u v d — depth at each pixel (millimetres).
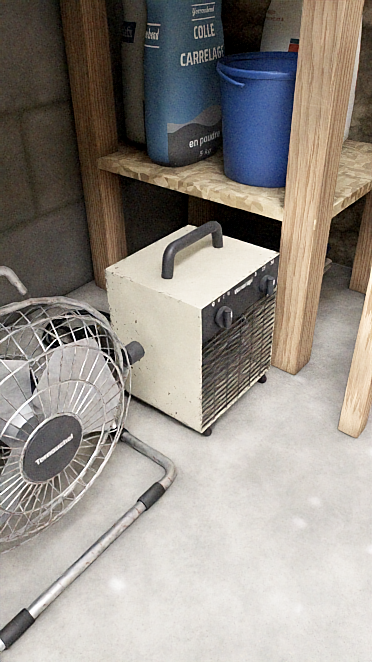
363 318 776
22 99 1005
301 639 637
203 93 997
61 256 1219
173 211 1481
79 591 687
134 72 1054
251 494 807
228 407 922
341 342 1112
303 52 735
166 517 775
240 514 778
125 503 796
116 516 778
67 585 682
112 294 855
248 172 941
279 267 930
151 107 981
